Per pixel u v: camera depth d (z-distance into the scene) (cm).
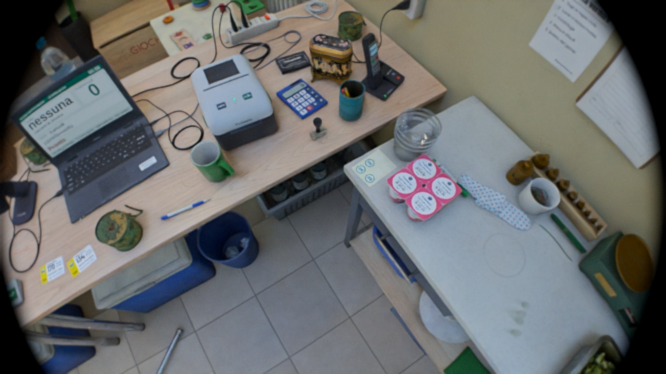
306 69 98.4
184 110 91.1
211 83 75.0
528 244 68.6
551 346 58.7
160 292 123.3
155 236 73.6
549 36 60.9
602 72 53.2
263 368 126.7
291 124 88.5
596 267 60.2
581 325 60.2
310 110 89.0
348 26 99.0
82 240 72.8
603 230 66.7
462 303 63.1
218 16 156.5
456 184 68.2
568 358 57.3
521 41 68.0
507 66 75.5
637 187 58.3
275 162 82.9
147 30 182.0
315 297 139.9
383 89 93.1
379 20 110.9
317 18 110.7
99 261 70.6
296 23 109.3
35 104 66.8
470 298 63.6
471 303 63.1
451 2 79.3
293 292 140.8
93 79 73.4
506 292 64.0
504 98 81.9
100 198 76.7
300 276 144.0
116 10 185.0
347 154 162.0
